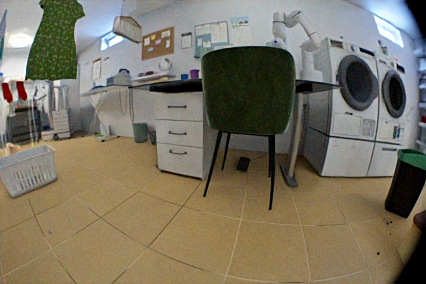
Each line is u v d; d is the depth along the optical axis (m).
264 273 0.326
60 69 0.967
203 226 0.621
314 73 0.624
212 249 0.482
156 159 1.517
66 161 1.331
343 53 0.616
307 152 1.283
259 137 1.579
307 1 0.948
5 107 1.641
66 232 0.462
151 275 0.357
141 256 0.438
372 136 0.598
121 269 0.361
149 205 0.781
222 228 0.599
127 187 0.960
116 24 1.306
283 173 1.081
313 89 0.756
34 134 2.499
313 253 0.326
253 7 1.316
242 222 0.622
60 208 0.614
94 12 1.586
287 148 1.531
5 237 0.216
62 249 0.359
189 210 0.746
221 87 0.685
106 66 2.571
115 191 0.896
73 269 0.290
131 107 2.441
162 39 1.934
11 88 1.716
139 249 0.473
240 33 1.485
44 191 0.724
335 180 0.794
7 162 0.620
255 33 1.412
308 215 0.555
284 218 0.589
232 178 1.087
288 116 0.611
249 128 0.671
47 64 0.833
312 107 1.189
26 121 2.094
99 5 1.447
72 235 0.458
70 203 0.684
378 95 0.498
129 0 1.520
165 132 1.114
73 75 1.135
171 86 1.143
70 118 2.616
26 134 2.209
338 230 0.368
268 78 0.566
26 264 0.183
